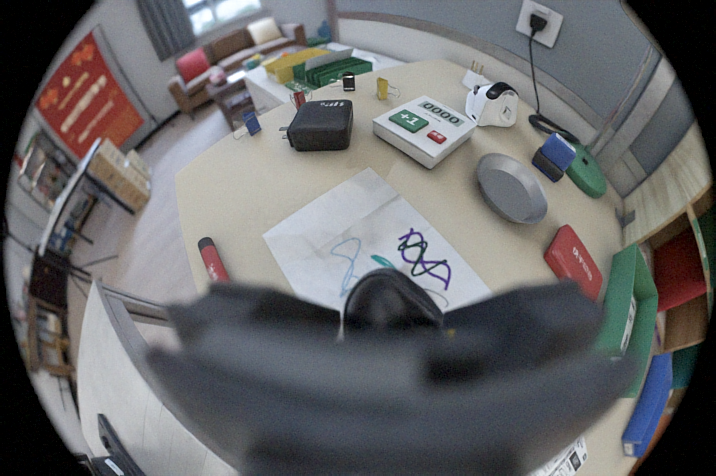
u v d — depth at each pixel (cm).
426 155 18.7
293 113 26.0
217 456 8.4
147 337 77.7
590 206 18.6
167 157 146.4
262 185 20.3
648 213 10.4
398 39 43.1
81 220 127.6
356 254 16.8
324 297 15.4
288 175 20.7
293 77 41.4
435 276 15.8
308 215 18.4
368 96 27.2
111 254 102.8
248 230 18.2
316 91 28.7
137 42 64.4
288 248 17.2
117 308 16.1
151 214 116.3
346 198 19.0
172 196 121.7
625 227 16.1
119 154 86.6
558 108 24.5
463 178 20.0
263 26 151.7
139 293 89.4
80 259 102.2
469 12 23.0
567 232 15.4
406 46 43.4
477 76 26.6
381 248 16.9
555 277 15.1
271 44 161.4
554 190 19.5
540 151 19.4
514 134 23.9
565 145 15.6
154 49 87.6
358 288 13.3
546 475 5.7
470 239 17.1
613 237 16.4
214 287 5.6
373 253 16.8
